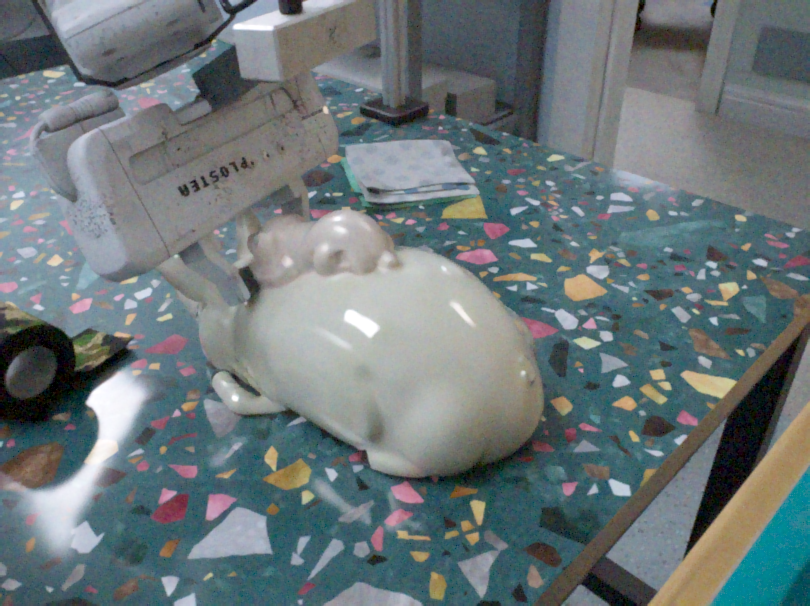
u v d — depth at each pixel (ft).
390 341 1.270
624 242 2.059
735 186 7.951
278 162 1.525
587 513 1.290
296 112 1.597
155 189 1.278
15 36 1.508
